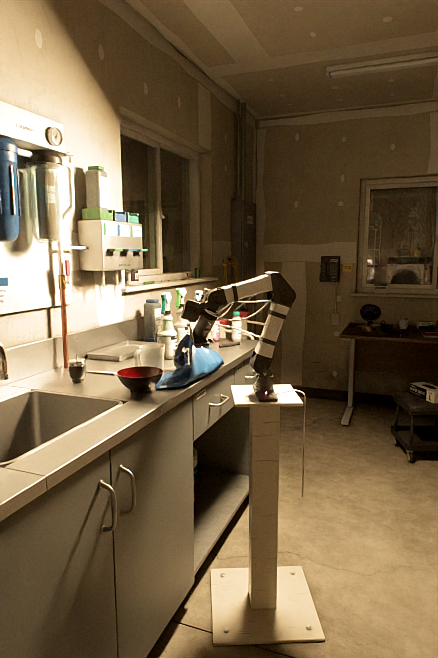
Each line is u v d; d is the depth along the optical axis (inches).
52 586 42.29
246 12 95.98
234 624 69.27
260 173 174.90
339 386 175.58
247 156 165.59
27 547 39.12
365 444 135.72
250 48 112.76
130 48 94.68
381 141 158.83
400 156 157.41
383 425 150.69
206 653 64.84
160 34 105.38
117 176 92.80
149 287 103.97
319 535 91.94
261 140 173.07
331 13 96.44
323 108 159.55
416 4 93.02
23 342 72.00
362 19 98.94
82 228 81.69
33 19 70.49
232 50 113.85
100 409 61.86
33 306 72.58
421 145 154.73
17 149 61.19
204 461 111.02
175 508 65.46
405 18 98.55
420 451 130.86
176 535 66.22
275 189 173.78
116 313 94.92
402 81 134.64
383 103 154.35
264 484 69.13
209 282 139.35
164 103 108.71
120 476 51.86
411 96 147.52
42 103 73.09
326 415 160.10
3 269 66.79
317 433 144.09
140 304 103.45
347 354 172.86
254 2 92.17
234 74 129.15
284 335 180.35
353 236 166.32
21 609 38.85
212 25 101.37
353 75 123.94
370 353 163.67
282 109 160.57
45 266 74.55
